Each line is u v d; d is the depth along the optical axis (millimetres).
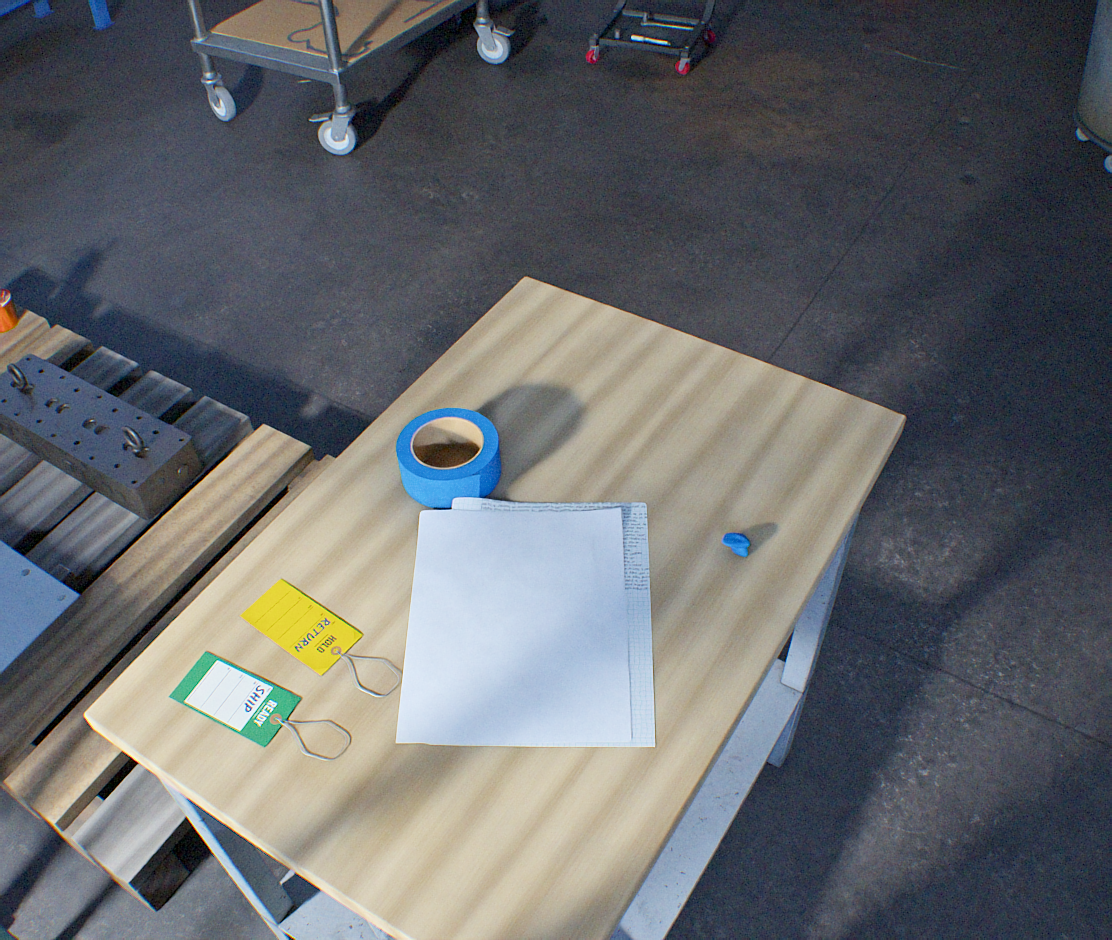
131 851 1599
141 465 2042
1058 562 2114
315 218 3019
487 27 3554
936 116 3380
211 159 3284
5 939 1474
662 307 2695
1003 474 2284
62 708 1815
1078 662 1949
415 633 1045
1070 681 1922
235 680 1011
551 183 3105
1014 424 2388
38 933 1634
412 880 875
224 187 3161
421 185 3119
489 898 863
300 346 2629
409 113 3431
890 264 2809
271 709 989
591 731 967
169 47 3919
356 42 3155
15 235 3049
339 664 1023
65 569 1941
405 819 913
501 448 1214
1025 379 2492
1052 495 2239
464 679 1008
